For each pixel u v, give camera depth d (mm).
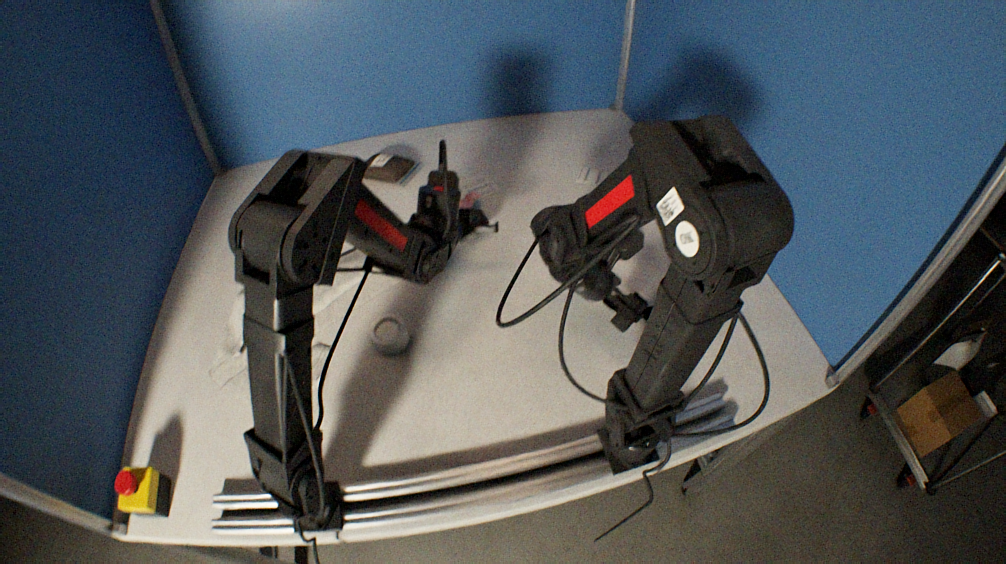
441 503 484
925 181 369
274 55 899
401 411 595
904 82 359
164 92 775
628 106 1204
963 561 720
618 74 1173
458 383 627
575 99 1214
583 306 722
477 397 611
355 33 924
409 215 900
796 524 996
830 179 552
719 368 625
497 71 1099
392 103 1098
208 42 807
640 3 965
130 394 569
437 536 1081
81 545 866
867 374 1338
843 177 523
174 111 830
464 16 960
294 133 1079
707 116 285
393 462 541
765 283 746
